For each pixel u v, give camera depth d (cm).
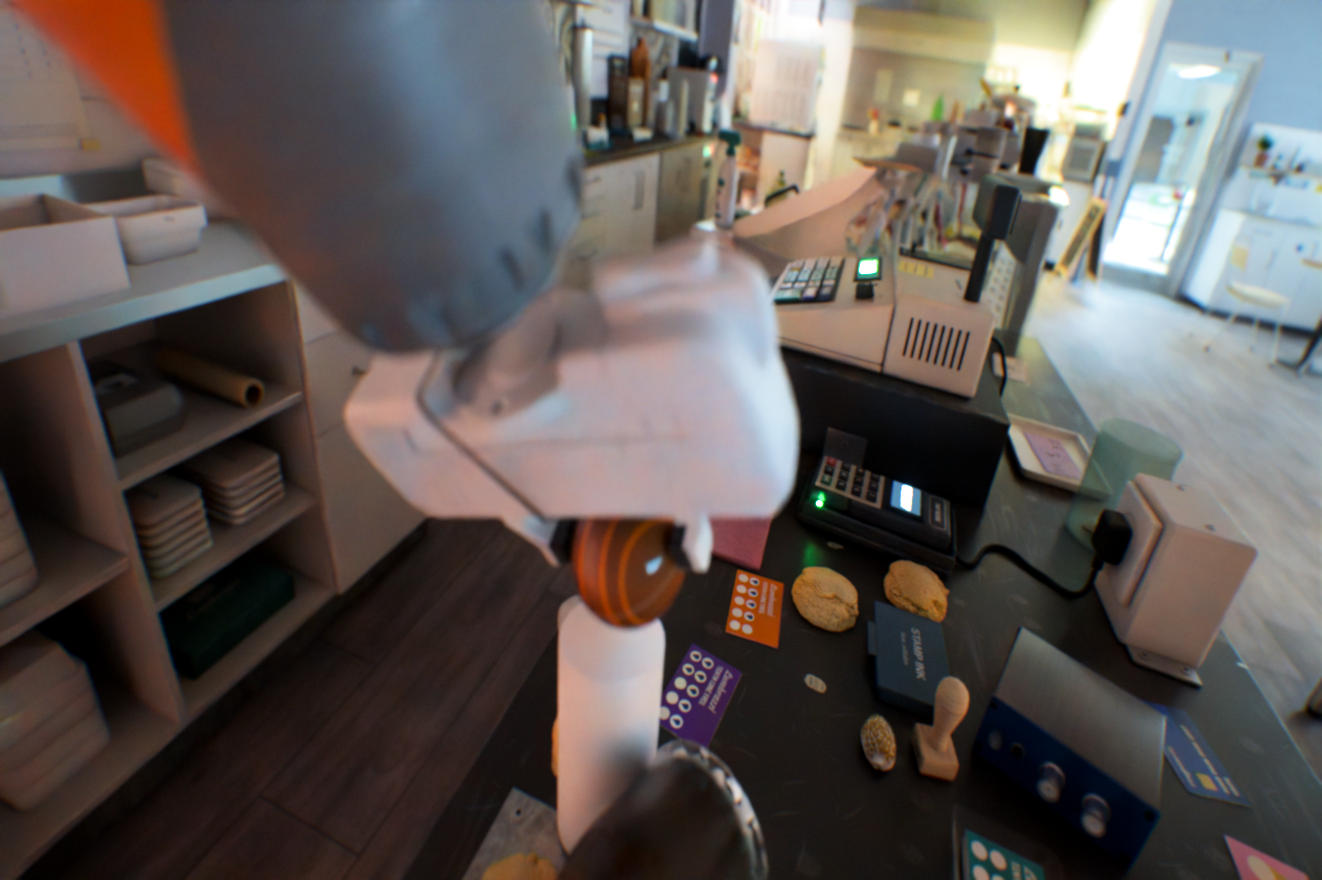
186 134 13.0
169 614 149.1
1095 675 52.1
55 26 11.6
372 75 12.9
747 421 19.7
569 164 17.9
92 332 101.2
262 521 148.2
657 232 436.3
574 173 18.6
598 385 20.5
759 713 51.2
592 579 28.0
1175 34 652.3
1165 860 45.4
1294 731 193.9
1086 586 68.1
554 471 24.5
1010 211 73.3
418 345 17.1
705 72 530.2
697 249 17.9
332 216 14.2
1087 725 47.5
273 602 159.1
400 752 149.2
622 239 379.8
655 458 22.2
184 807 132.7
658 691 37.3
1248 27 631.4
